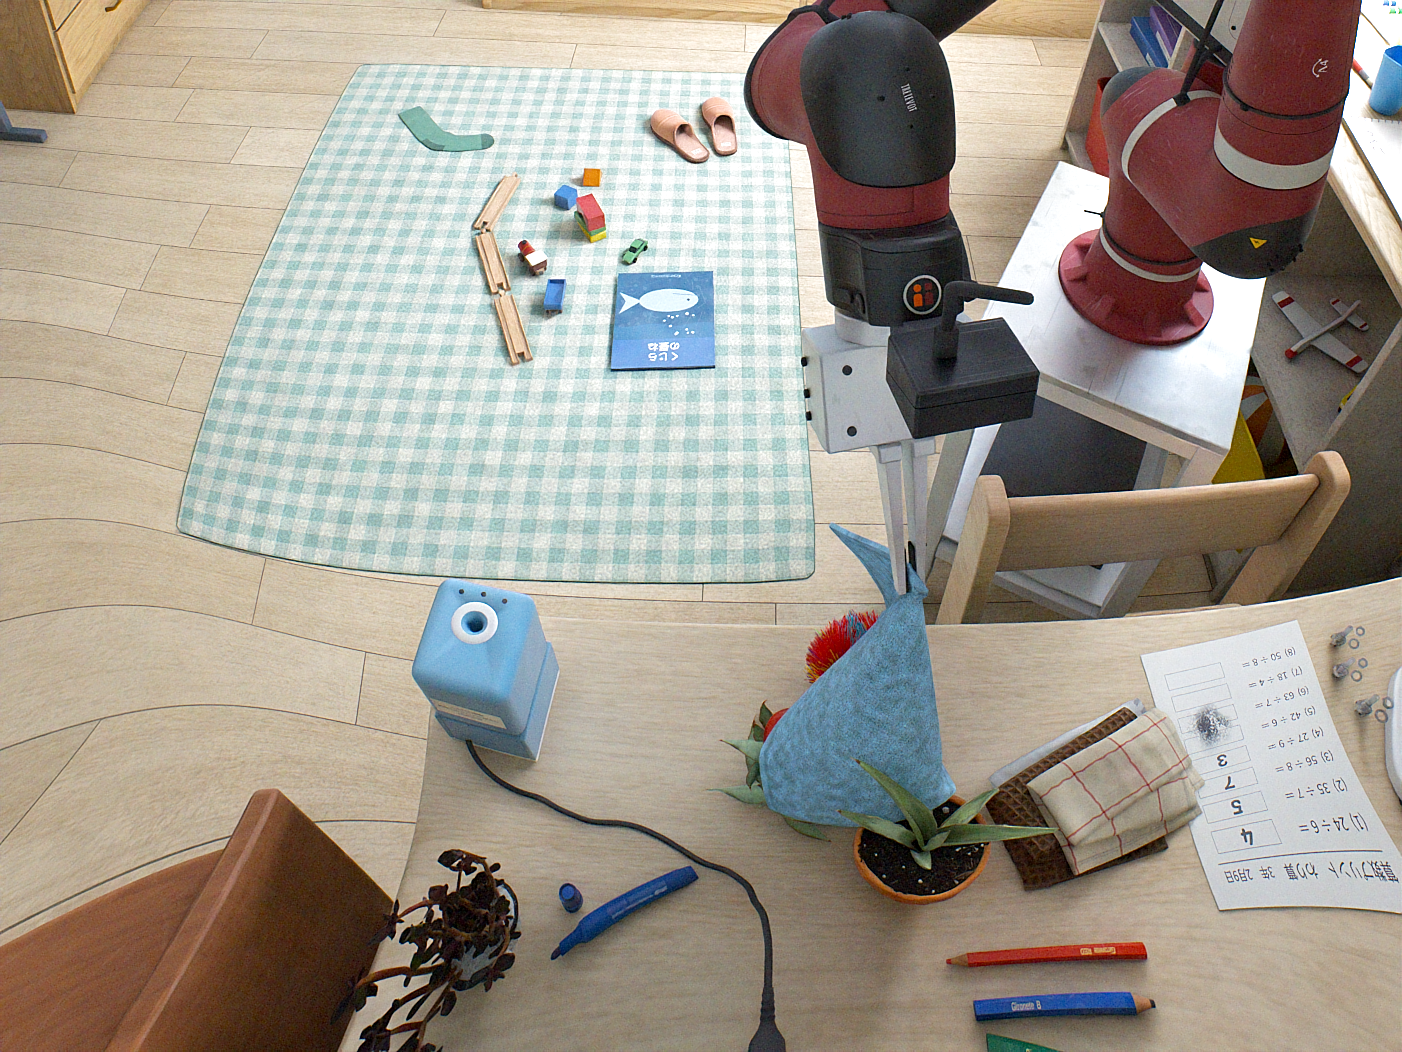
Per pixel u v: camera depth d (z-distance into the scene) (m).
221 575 1.526
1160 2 1.183
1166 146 1.035
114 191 2.249
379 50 2.810
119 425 1.725
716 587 1.664
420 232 2.257
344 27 2.887
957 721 0.847
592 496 1.775
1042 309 1.312
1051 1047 0.643
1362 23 1.777
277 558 1.587
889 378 0.524
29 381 1.761
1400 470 1.461
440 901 0.583
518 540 1.692
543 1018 0.630
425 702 1.427
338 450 1.789
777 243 2.322
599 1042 0.625
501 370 1.976
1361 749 0.804
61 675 1.372
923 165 0.576
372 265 2.164
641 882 0.693
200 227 2.200
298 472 1.737
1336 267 1.782
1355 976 0.697
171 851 1.229
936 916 0.687
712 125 2.598
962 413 0.494
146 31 2.793
